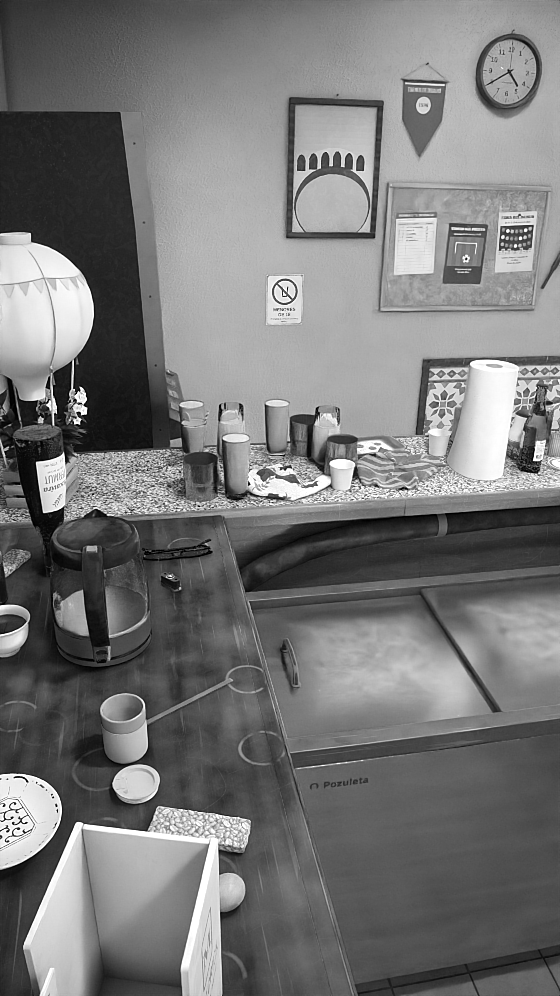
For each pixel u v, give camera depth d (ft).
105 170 6.761
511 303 10.478
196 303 9.740
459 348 10.662
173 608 4.446
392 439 6.972
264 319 9.989
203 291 9.691
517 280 10.350
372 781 4.565
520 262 10.245
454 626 5.559
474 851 5.039
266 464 6.437
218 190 9.203
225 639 4.176
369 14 8.657
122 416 7.768
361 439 6.949
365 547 6.327
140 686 3.797
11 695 3.709
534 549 6.659
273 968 2.472
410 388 10.788
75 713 3.603
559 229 10.181
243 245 9.537
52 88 8.407
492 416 5.973
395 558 6.428
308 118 9.017
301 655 5.307
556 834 5.128
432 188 9.618
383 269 9.938
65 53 8.281
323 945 2.551
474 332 10.600
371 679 5.076
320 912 2.668
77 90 8.462
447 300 10.294
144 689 3.776
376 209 9.594
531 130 9.553
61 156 6.645
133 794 3.120
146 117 8.713
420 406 10.891
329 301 10.043
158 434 7.918
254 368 10.249
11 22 8.055
